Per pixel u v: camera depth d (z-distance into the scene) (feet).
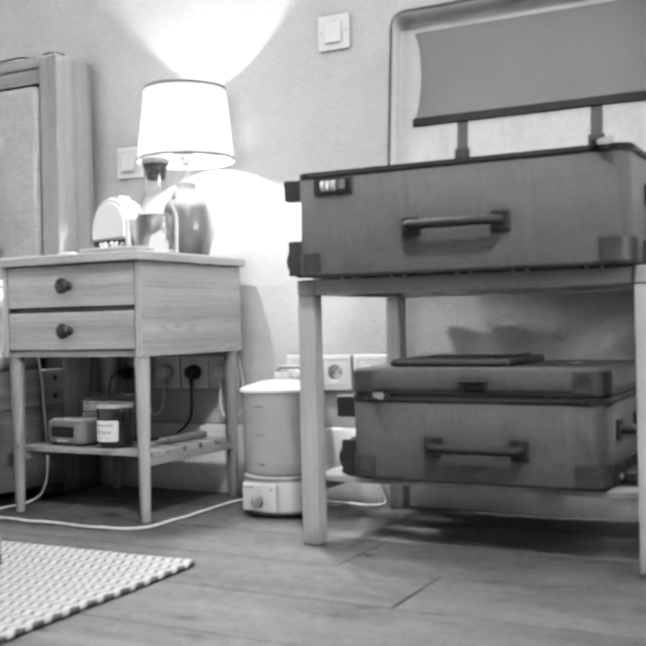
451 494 7.429
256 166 8.233
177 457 7.473
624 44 6.760
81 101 8.792
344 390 7.862
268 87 8.171
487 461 5.827
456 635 4.442
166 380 8.644
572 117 6.906
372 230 5.906
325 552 6.101
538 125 7.014
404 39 7.543
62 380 8.523
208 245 7.973
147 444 7.145
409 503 7.529
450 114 7.307
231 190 8.348
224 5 8.358
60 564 5.844
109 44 8.921
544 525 6.750
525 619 4.655
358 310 7.821
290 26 8.070
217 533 6.728
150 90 7.826
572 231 5.364
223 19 8.364
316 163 7.976
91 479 8.815
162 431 8.639
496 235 5.558
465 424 5.887
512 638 4.383
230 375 8.126
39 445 7.781
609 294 6.933
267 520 7.134
